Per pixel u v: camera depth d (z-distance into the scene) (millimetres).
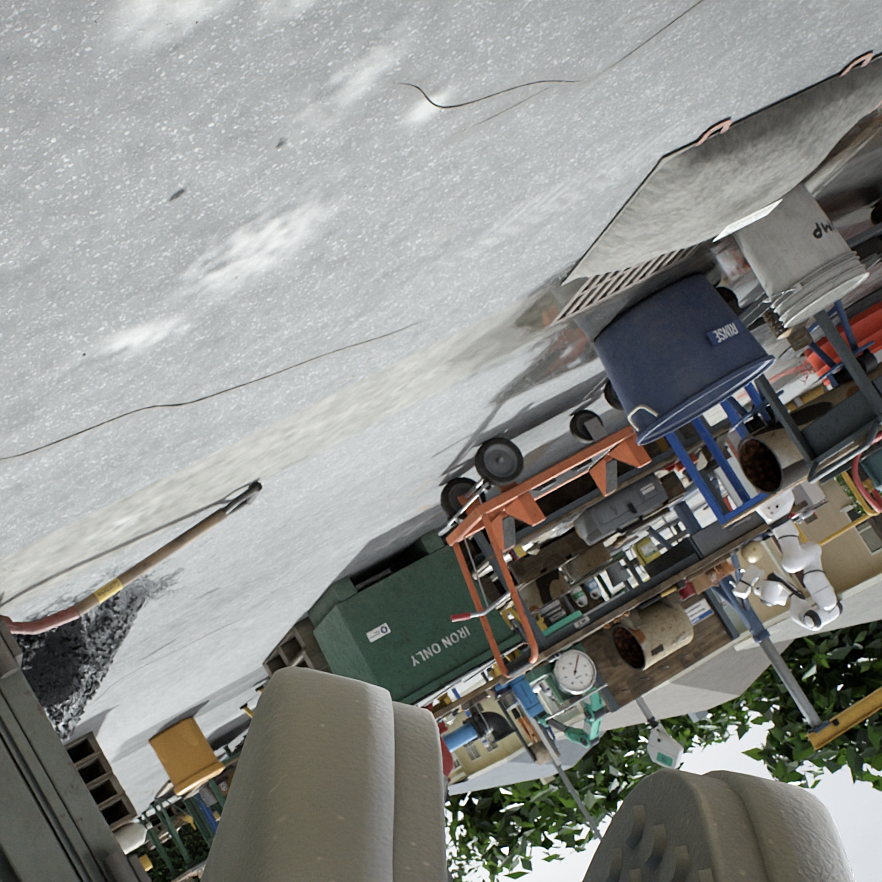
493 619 8016
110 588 4602
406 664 7859
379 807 89
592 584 20230
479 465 6364
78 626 5062
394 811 90
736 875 93
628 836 108
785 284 4993
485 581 8908
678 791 102
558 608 10864
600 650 8811
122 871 1478
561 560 9005
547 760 18704
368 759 92
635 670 8827
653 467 8439
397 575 7994
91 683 5262
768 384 5970
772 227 4978
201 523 4737
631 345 5457
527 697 11222
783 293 5011
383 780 91
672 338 5385
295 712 95
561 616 10878
